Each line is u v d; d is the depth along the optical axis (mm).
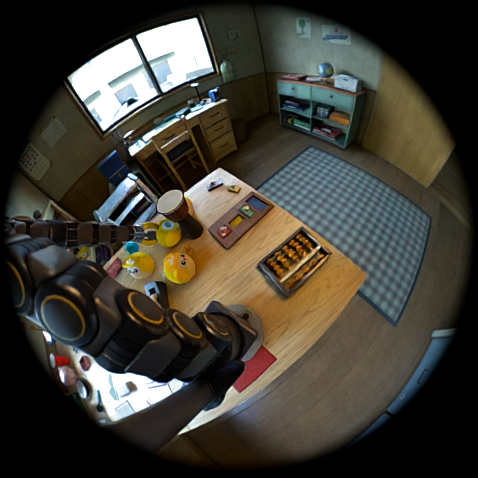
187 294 520
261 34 1306
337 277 444
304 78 1420
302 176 1651
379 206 1280
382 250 1090
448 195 1075
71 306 69
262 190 1662
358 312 941
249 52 1530
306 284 458
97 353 81
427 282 834
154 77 1220
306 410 688
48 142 824
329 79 1359
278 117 2495
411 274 918
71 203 1418
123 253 677
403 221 1143
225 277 524
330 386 741
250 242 566
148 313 118
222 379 227
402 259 1000
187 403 147
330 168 1635
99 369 414
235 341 227
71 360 436
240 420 730
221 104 1491
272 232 567
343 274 443
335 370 791
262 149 2043
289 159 1837
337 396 685
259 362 378
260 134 2265
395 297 891
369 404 564
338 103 1297
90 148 1259
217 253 573
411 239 1044
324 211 1390
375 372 685
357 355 796
